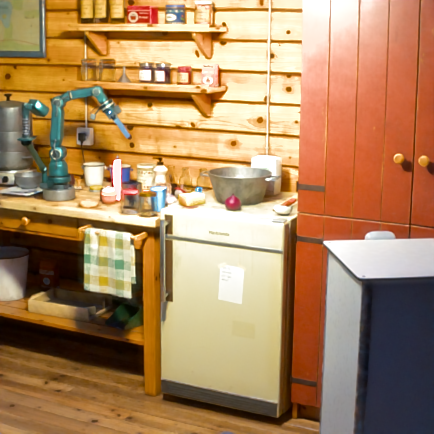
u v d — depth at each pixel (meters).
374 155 3.273
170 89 4.030
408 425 2.715
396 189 3.260
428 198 3.212
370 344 2.637
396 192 3.262
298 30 3.907
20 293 4.468
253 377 3.585
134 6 4.096
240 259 3.510
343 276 2.815
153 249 3.725
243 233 3.482
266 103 4.060
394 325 2.634
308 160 3.394
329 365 3.006
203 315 3.635
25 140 3.572
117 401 3.811
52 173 3.993
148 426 3.578
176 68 4.221
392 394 2.683
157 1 4.191
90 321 4.162
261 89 4.039
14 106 4.276
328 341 3.017
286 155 4.046
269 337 3.518
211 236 3.549
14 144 4.305
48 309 4.227
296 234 3.470
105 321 4.105
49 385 3.962
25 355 4.315
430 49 3.105
